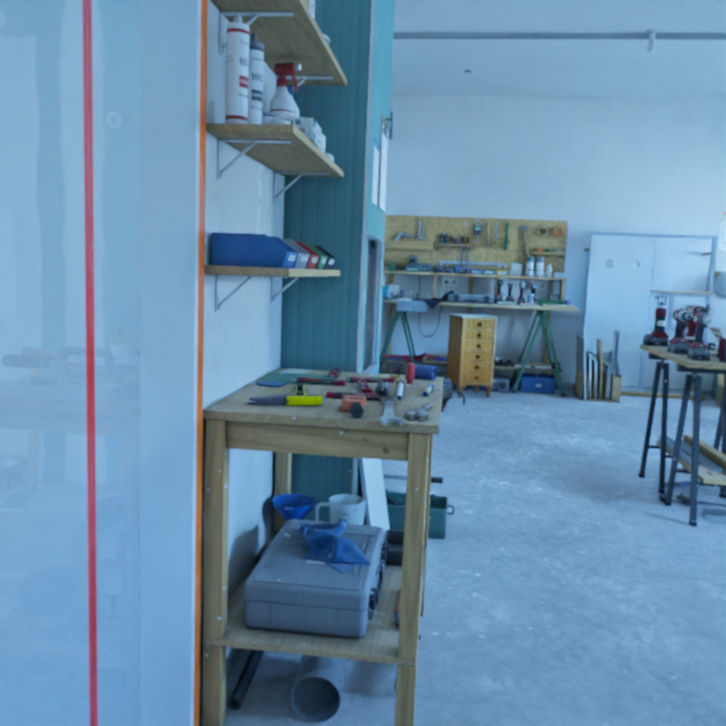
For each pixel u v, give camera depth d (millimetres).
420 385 2152
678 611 2515
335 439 1648
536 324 7531
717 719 1899
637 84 6658
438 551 2970
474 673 2071
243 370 2000
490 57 6017
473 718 1861
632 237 7013
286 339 2414
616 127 7192
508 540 3125
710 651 2250
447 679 2035
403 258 7568
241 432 1673
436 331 7668
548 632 2328
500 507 3567
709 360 3358
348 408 1696
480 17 5093
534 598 2571
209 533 1703
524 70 6355
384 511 2918
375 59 2325
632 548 3091
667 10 4820
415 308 6991
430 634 2284
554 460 4531
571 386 7566
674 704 1959
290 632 1782
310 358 2412
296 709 1821
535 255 7362
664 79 6458
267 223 2169
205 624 1734
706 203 7178
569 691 2000
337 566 1888
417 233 7517
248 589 1771
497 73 6484
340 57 2277
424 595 2424
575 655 2193
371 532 2138
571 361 7534
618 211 7290
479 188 7429
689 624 2422
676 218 7230
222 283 1773
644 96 7078
